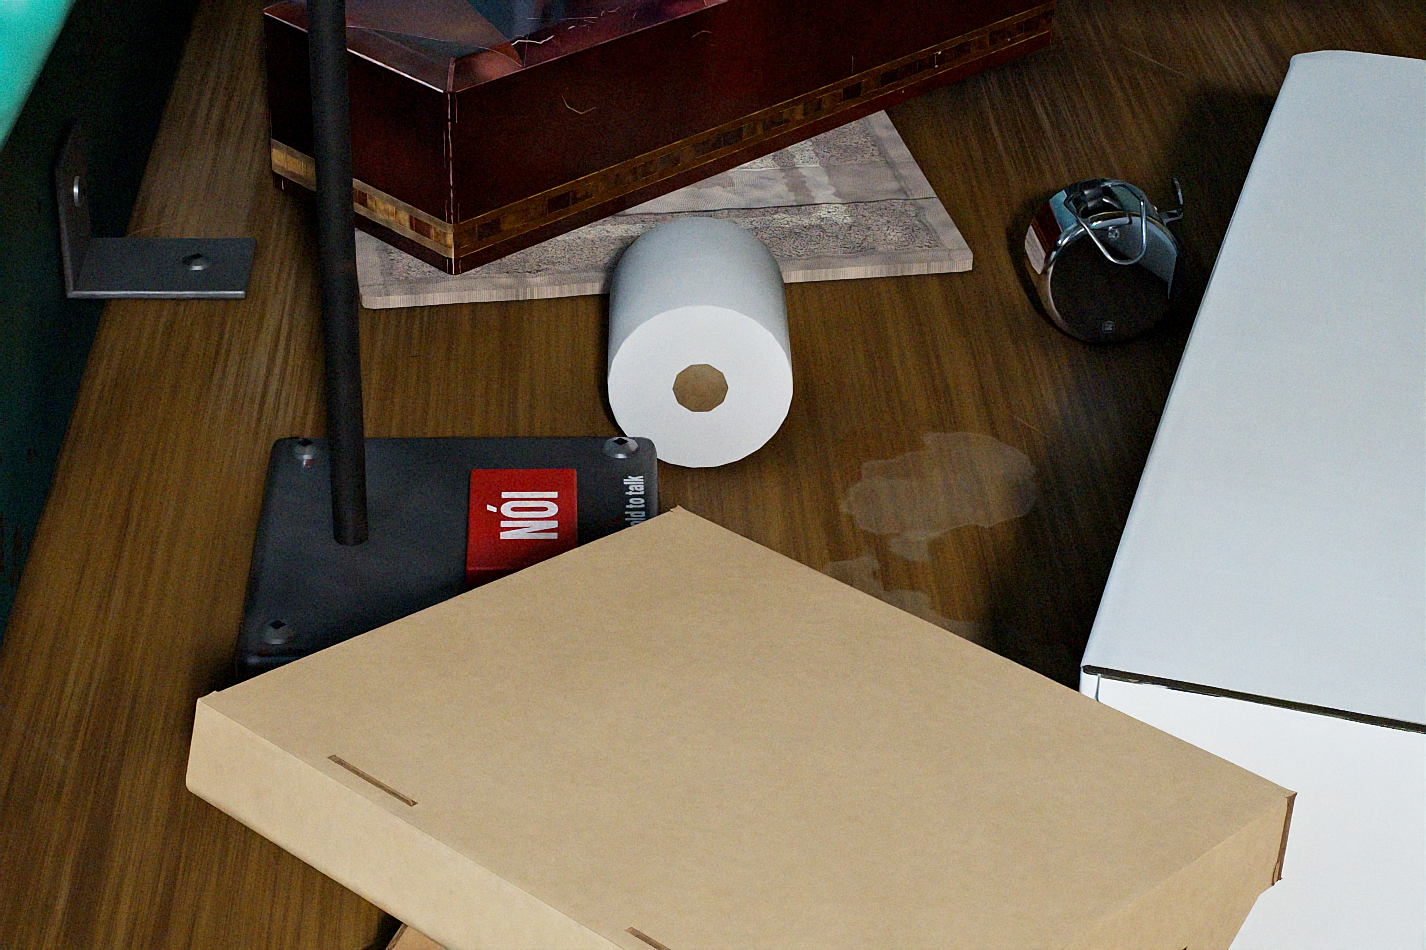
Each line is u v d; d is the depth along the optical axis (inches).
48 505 31.10
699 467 32.11
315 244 36.85
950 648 22.05
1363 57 32.29
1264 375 25.58
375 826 19.17
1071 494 31.78
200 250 36.35
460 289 35.44
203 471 31.78
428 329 34.87
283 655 27.17
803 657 21.67
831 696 21.16
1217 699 21.35
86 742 27.30
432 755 19.78
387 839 19.11
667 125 37.47
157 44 43.75
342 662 20.84
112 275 35.68
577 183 36.66
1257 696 21.28
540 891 18.38
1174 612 22.16
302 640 27.33
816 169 38.81
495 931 18.59
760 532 30.92
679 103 37.48
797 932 18.27
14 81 12.67
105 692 28.03
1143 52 43.28
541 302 35.57
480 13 36.29
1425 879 21.57
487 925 18.62
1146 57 43.11
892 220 37.46
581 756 19.98
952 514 31.34
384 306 35.31
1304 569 22.74
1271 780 21.55
